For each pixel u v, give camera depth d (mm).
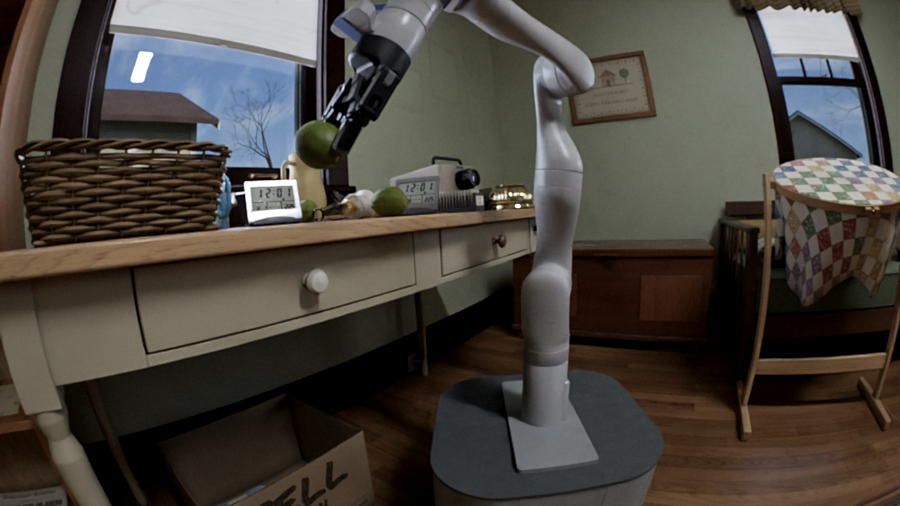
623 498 415
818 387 615
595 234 2061
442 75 1881
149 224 321
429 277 669
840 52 744
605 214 2009
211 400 881
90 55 571
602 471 448
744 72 1298
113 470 564
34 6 278
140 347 280
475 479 493
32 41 340
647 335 1448
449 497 491
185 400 814
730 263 1382
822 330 667
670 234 1748
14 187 386
